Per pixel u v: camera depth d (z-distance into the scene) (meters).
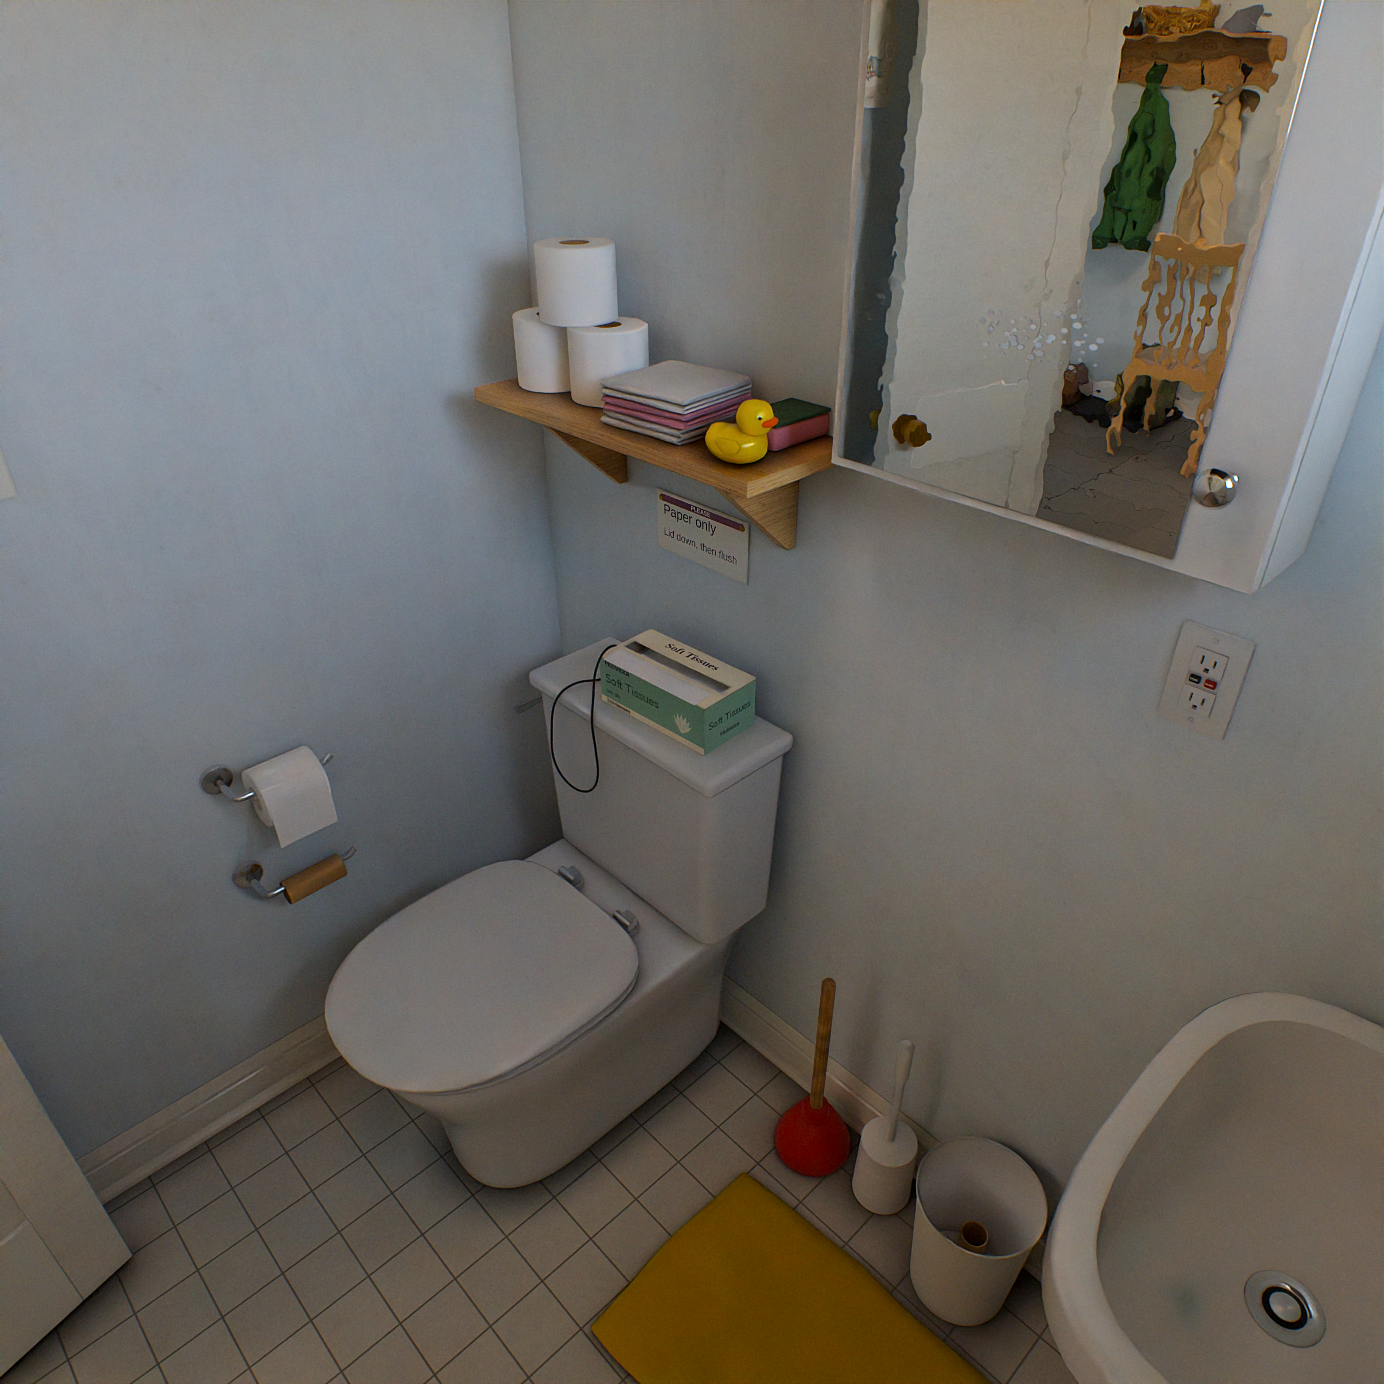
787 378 1.275
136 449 1.280
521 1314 1.528
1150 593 1.028
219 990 1.704
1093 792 1.173
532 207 1.513
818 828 1.580
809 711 1.490
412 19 1.306
